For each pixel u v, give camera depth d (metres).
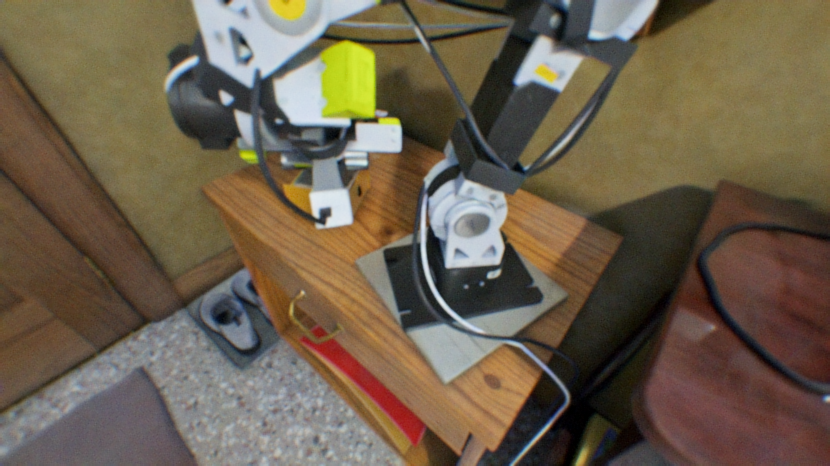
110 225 0.863
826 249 0.330
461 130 0.328
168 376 0.977
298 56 0.244
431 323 0.399
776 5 0.335
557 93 0.262
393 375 0.461
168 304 1.089
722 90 0.392
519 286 0.439
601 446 0.668
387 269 0.458
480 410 0.350
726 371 0.240
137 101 0.801
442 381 0.366
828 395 0.230
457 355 0.381
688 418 0.218
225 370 0.994
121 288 0.963
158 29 0.768
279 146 0.350
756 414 0.220
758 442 0.209
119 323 1.017
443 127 0.688
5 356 0.841
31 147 0.691
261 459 0.841
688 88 0.410
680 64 0.404
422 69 0.648
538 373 0.379
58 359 0.936
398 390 0.482
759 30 0.350
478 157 0.295
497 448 0.872
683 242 0.504
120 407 0.907
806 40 0.334
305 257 0.489
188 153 0.939
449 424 0.417
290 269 0.488
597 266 0.492
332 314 0.500
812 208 0.394
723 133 0.411
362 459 0.847
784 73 0.354
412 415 0.688
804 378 0.233
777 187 0.404
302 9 0.198
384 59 0.697
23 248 0.770
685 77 0.407
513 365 0.384
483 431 0.337
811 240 0.338
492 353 0.394
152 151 0.872
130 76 0.770
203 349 1.037
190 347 1.040
